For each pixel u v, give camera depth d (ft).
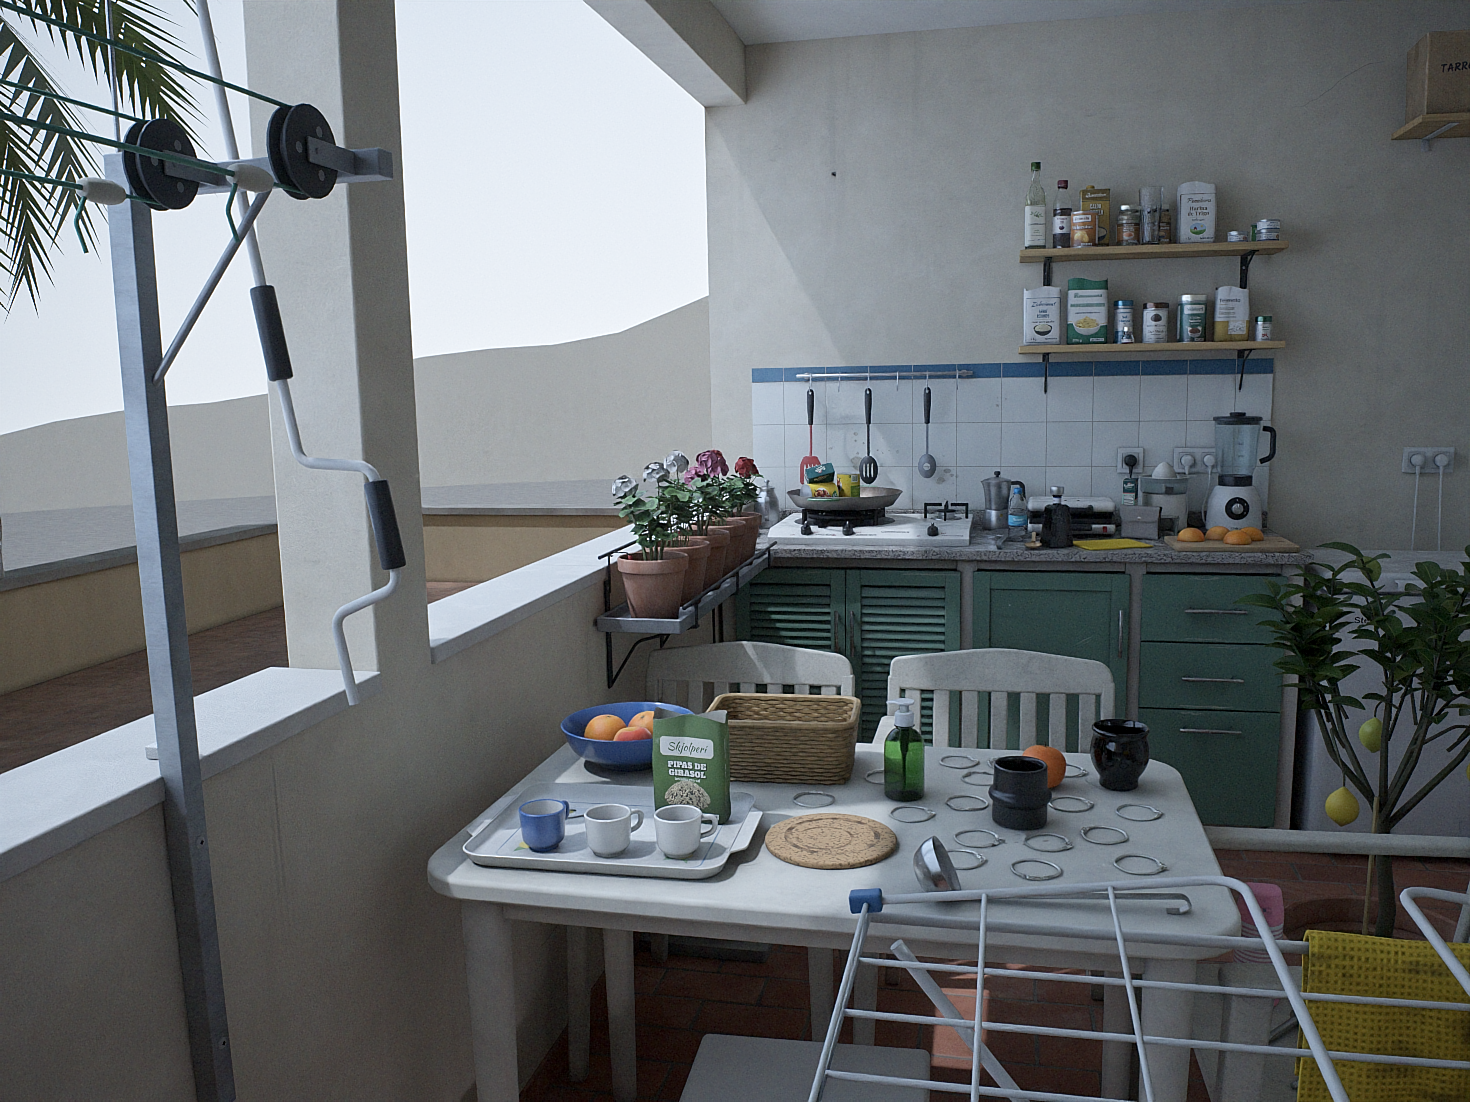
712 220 13.267
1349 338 11.958
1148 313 12.001
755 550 11.622
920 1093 5.654
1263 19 11.689
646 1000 8.683
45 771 4.071
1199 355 12.316
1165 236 11.870
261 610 24.418
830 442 13.317
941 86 12.494
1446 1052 3.174
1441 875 10.430
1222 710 10.977
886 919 3.553
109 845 3.800
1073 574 11.065
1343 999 3.007
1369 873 7.030
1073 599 11.124
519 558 27.254
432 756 6.008
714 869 5.078
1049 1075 7.610
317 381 5.327
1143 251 11.632
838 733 6.186
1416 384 11.877
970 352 12.846
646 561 8.268
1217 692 10.924
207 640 21.691
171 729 3.982
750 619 11.885
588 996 7.623
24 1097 3.444
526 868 5.242
